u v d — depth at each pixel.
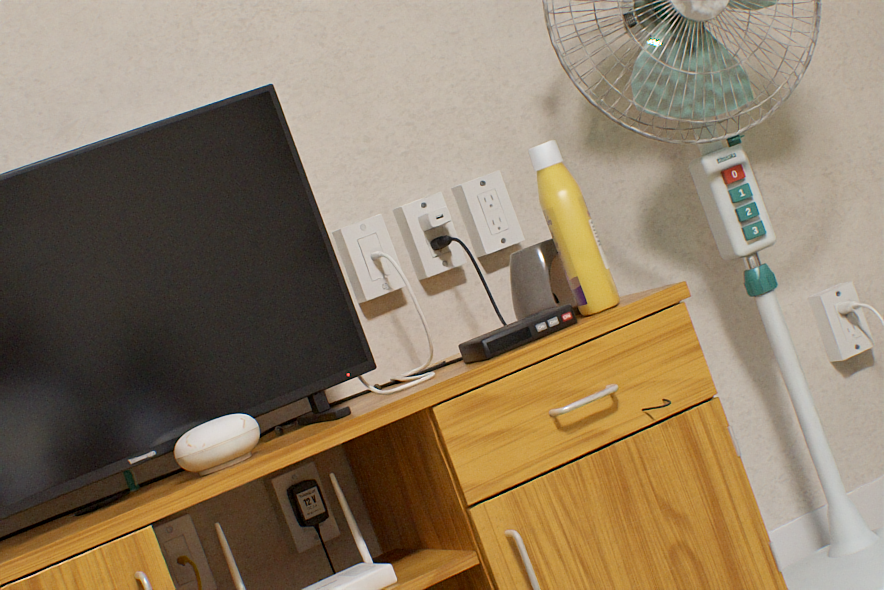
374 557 2.943
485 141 3.095
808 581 2.940
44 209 2.545
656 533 2.661
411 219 2.986
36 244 2.536
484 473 2.574
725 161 2.965
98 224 2.570
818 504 3.253
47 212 2.546
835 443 3.280
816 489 3.255
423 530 2.744
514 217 3.053
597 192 3.161
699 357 2.719
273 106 2.684
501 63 3.122
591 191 3.157
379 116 3.030
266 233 2.659
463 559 2.580
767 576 2.720
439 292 3.034
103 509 2.573
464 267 3.055
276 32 2.981
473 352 2.683
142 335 2.576
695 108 2.888
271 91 2.686
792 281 3.284
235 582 2.580
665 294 2.709
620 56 3.207
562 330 2.669
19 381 2.506
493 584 2.576
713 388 2.722
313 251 2.681
